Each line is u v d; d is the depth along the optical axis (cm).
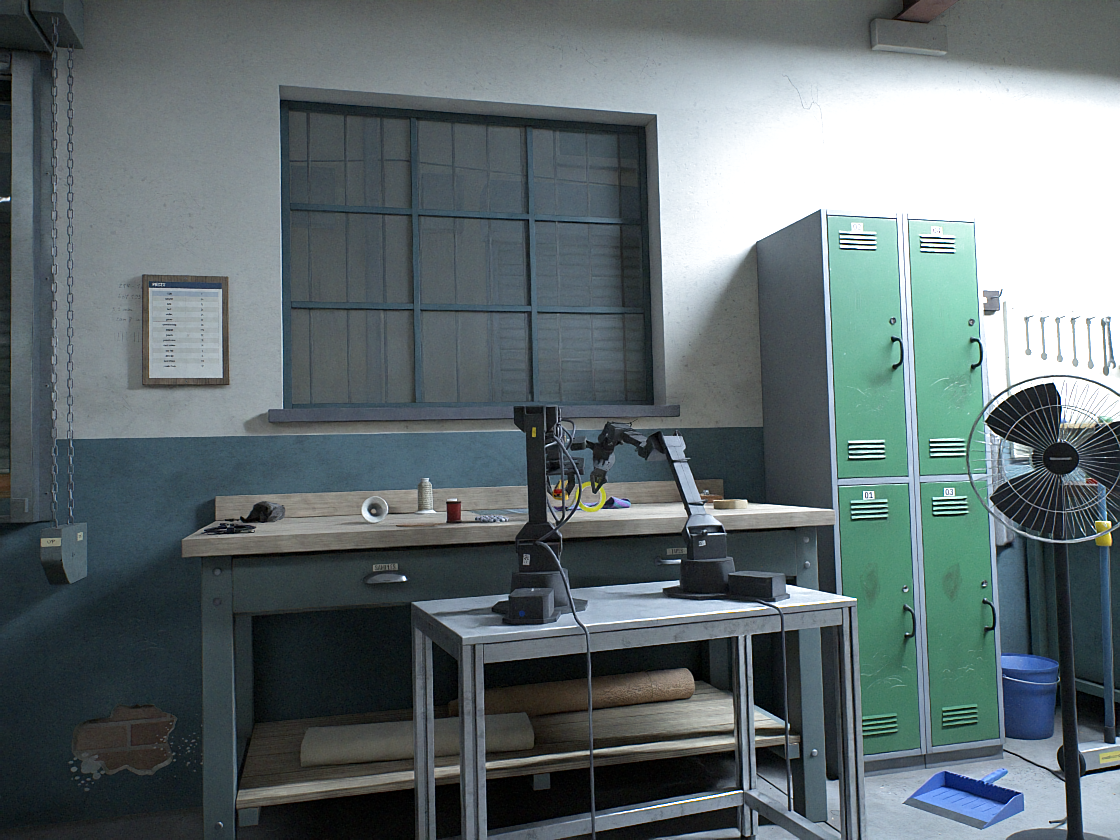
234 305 287.3
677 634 187.0
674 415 320.7
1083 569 333.7
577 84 321.3
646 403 334.3
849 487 289.5
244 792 219.8
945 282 303.1
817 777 252.9
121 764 273.3
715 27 336.6
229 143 289.7
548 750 245.4
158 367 279.0
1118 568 319.1
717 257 331.7
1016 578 357.5
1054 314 366.6
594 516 253.3
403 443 298.7
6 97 285.4
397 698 293.7
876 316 295.5
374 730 246.4
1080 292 373.1
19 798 264.4
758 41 341.0
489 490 302.8
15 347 264.9
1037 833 235.8
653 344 335.0
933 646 294.3
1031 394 228.4
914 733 290.7
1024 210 368.2
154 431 279.3
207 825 211.9
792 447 311.7
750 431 331.3
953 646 296.2
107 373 276.7
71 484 272.5
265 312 289.7
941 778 275.7
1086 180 377.2
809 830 213.9
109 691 272.1
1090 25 382.2
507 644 174.0
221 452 283.9
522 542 236.2
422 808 209.8
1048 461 223.2
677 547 245.2
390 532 222.6
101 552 273.6
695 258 329.4
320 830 256.0
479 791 170.3
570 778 292.4
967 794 269.1
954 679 295.6
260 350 288.6
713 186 332.9
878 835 242.8
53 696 268.1
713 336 329.6
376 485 295.7
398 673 294.2
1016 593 357.1
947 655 295.4
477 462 304.7
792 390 311.2
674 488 319.8
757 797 235.1
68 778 268.0
